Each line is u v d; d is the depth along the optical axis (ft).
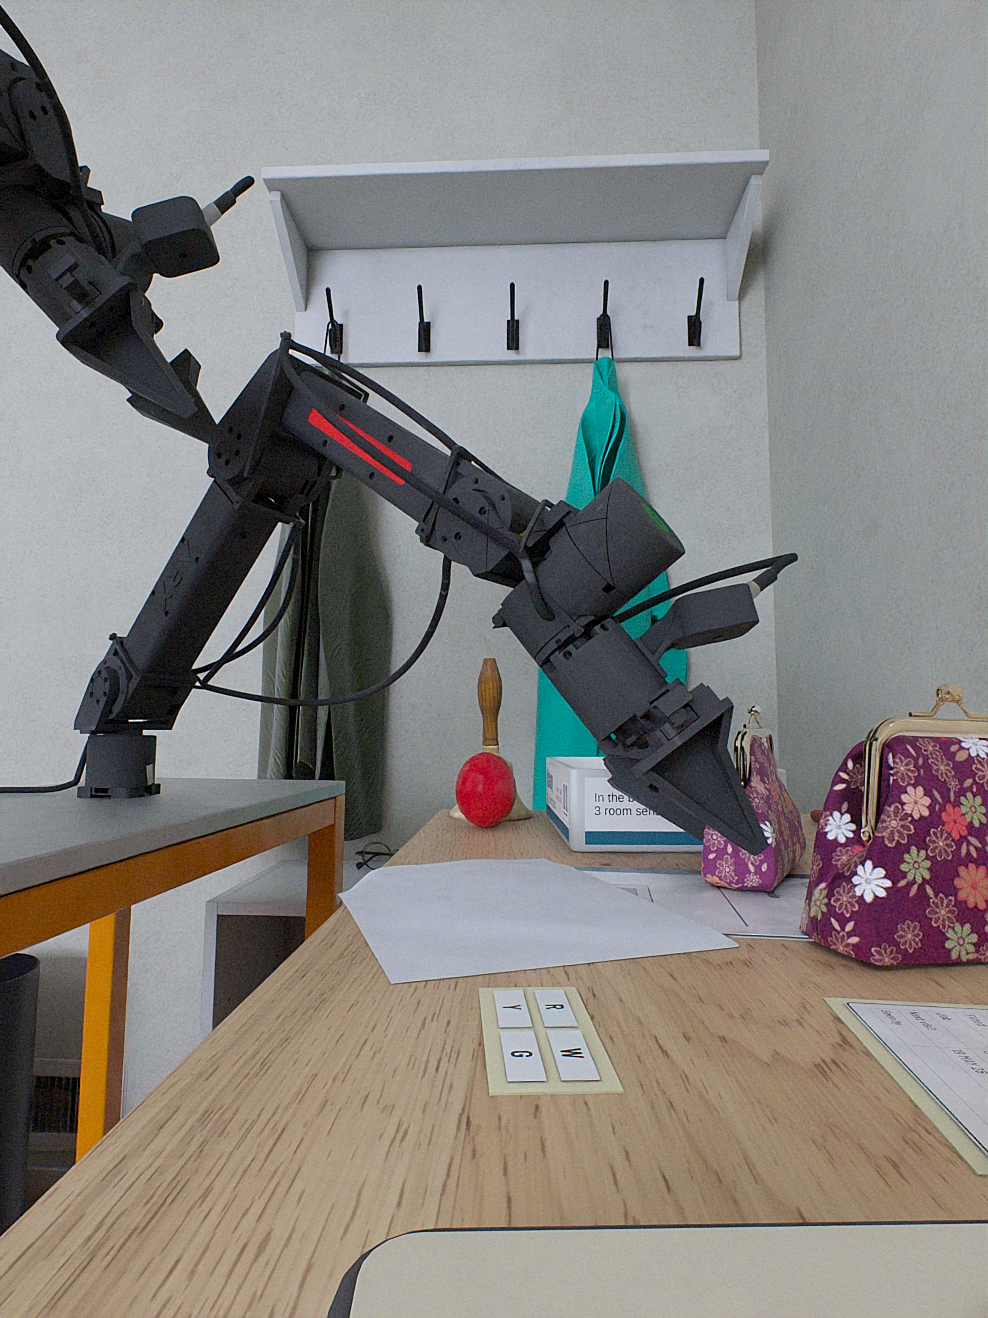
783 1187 0.489
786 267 3.976
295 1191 0.481
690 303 4.312
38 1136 4.103
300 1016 0.768
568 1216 0.459
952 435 2.414
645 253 4.357
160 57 4.726
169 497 4.433
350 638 3.989
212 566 2.125
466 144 4.551
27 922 1.287
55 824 1.696
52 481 4.484
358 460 1.799
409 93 4.606
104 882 1.497
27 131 1.598
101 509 4.449
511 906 1.201
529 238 4.357
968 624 2.325
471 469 1.602
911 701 2.671
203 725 4.286
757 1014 0.781
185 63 4.712
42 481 4.488
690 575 4.216
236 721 4.277
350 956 0.966
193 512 4.416
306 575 3.871
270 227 4.569
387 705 4.238
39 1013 4.175
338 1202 0.470
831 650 3.378
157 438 4.474
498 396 4.382
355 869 3.863
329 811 2.849
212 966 3.124
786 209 3.976
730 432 4.284
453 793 4.169
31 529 4.461
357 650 4.025
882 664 2.890
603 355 4.310
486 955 0.967
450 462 1.614
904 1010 0.783
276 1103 0.592
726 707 1.249
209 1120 0.566
